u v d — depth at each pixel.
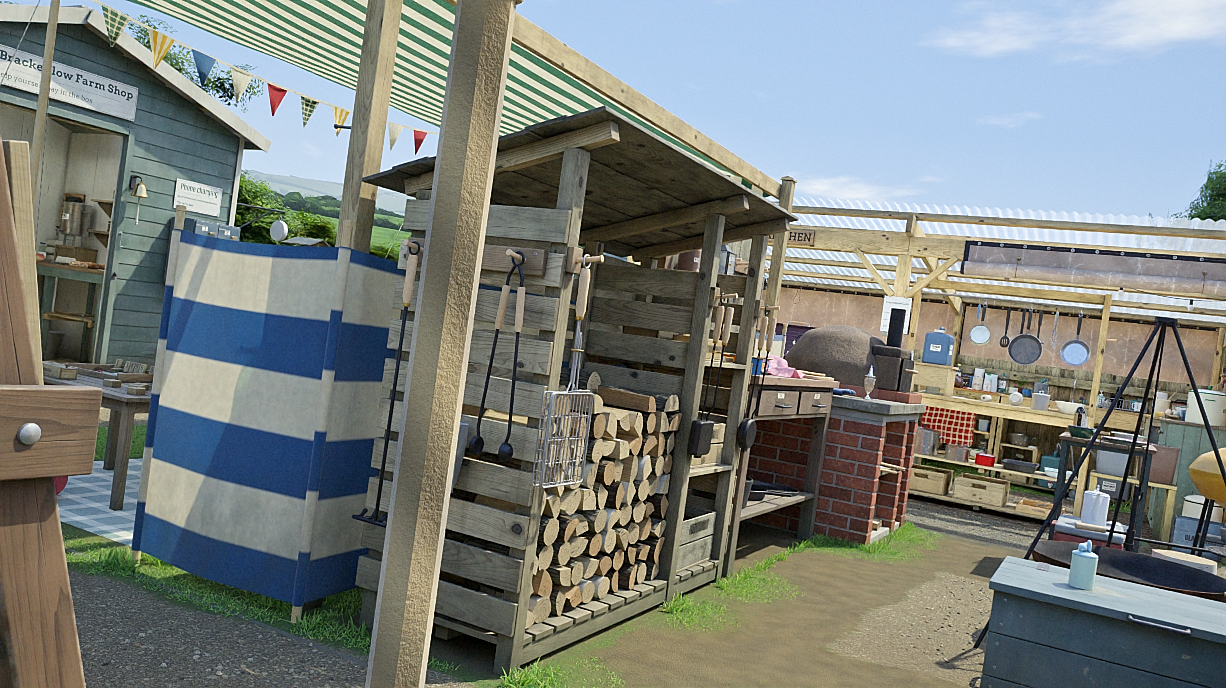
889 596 4.076
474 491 2.612
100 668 2.264
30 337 0.912
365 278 2.848
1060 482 5.002
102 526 3.470
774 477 5.312
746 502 4.269
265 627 2.684
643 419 3.218
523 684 2.517
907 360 5.613
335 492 2.851
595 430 2.883
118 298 7.328
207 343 2.945
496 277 2.613
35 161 4.397
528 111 5.274
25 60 6.483
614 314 3.624
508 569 2.546
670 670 2.790
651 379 3.535
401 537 0.182
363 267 2.833
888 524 5.623
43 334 8.475
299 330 2.792
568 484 2.556
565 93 4.698
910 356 5.746
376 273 2.892
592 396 2.618
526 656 2.629
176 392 3.023
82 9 6.649
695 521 3.663
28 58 6.499
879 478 5.662
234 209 8.137
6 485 0.910
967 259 7.074
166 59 24.913
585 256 2.517
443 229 0.181
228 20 4.572
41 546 0.948
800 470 5.239
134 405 3.724
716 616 3.414
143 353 7.574
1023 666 2.567
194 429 2.957
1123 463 6.667
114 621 2.574
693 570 3.644
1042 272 6.743
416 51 4.356
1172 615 2.465
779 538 5.028
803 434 5.242
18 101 6.482
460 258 0.182
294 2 3.980
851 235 7.507
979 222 7.073
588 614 2.912
